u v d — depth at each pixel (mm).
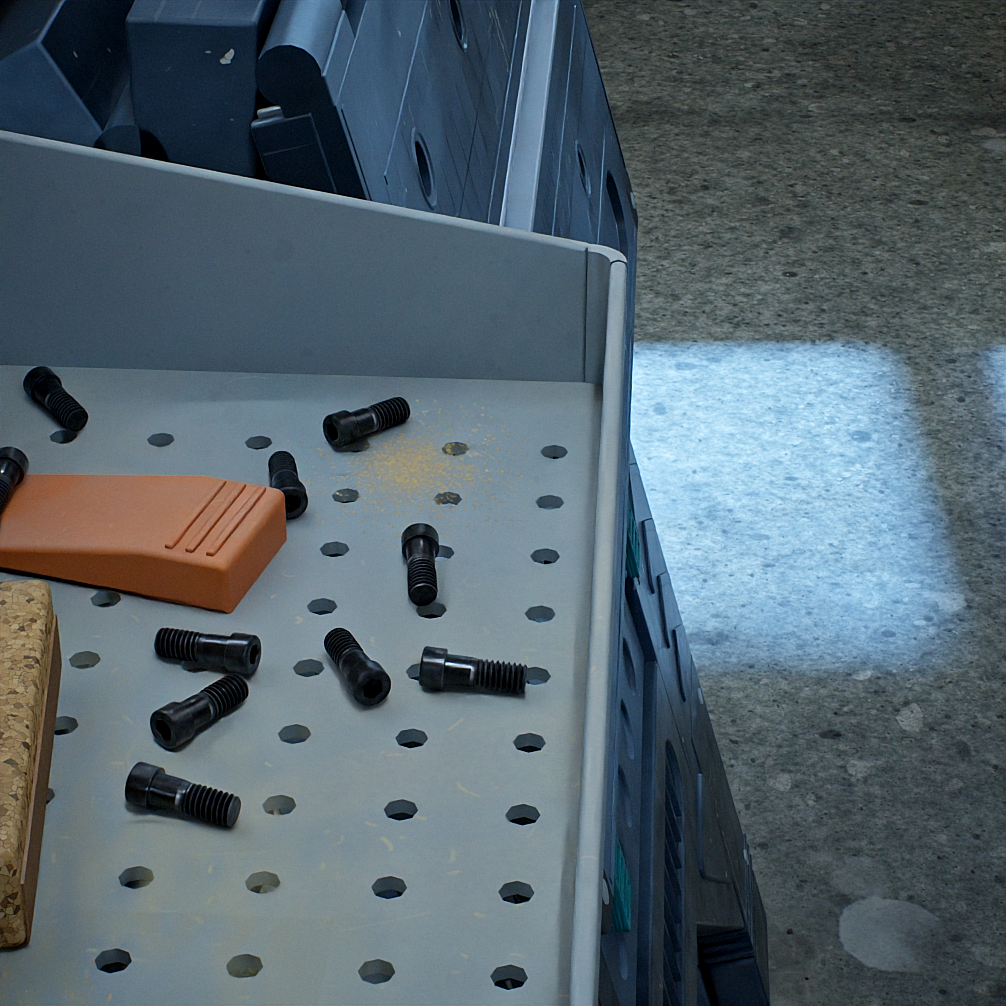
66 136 852
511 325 788
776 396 2527
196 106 844
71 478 730
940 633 2177
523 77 1221
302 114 827
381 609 690
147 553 685
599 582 618
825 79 3221
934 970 1818
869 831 1951
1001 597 2224
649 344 2619
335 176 837
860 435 2462
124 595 695
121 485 721
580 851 532
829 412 2500
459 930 580
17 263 787
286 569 706
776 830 1952
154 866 598
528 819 970
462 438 768
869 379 2557
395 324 791
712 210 2892
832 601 2218
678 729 1587
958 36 3346
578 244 775
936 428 2474
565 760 633
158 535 691
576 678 663
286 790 623
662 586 1630
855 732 2058
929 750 2038
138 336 798
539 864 599
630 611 1533
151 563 686
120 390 792
